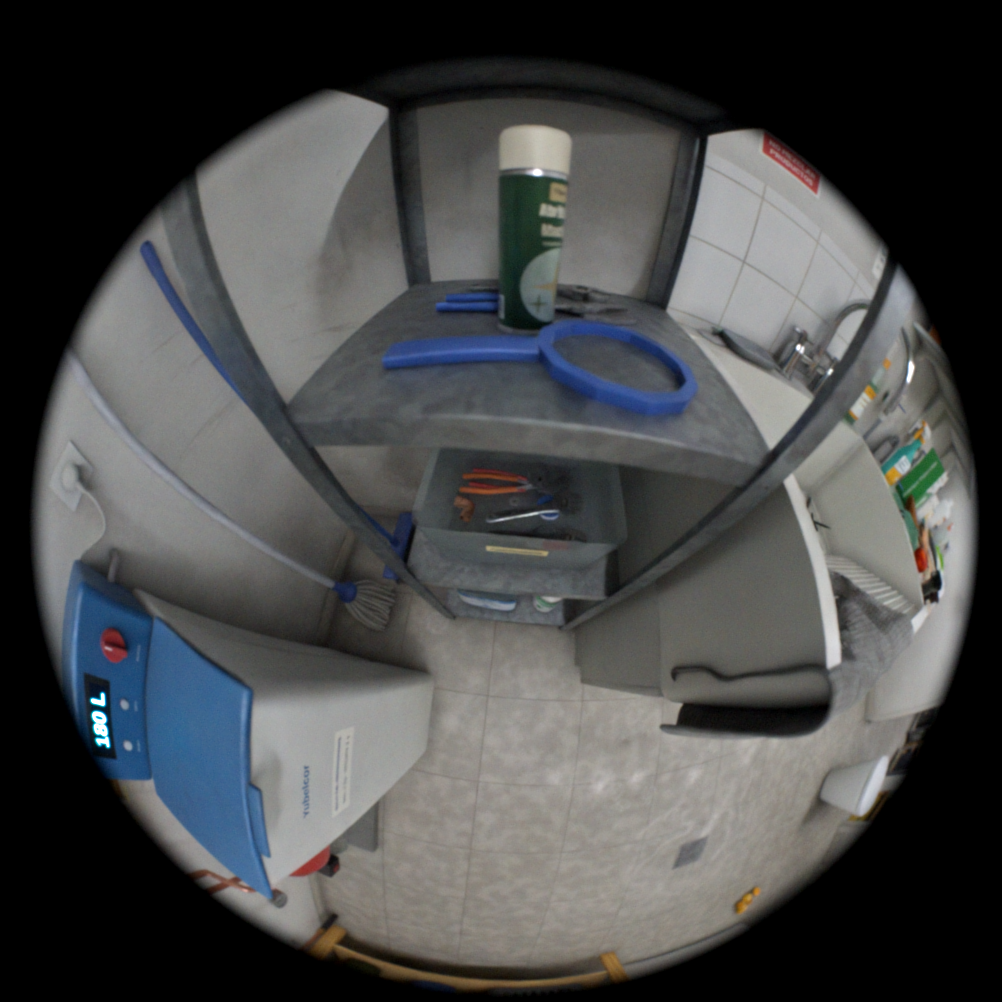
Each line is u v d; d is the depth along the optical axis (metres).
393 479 0.916
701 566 0.312
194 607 0.345
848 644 0.107
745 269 0.214
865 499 0.297
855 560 0.327
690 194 0.138
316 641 0.823
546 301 0.195
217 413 0.376
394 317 0.262
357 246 0.275
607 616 0.659
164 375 0.199
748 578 0.220
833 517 0.420
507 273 0.173
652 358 0.218
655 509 0.464
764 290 0.228
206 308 0.065
